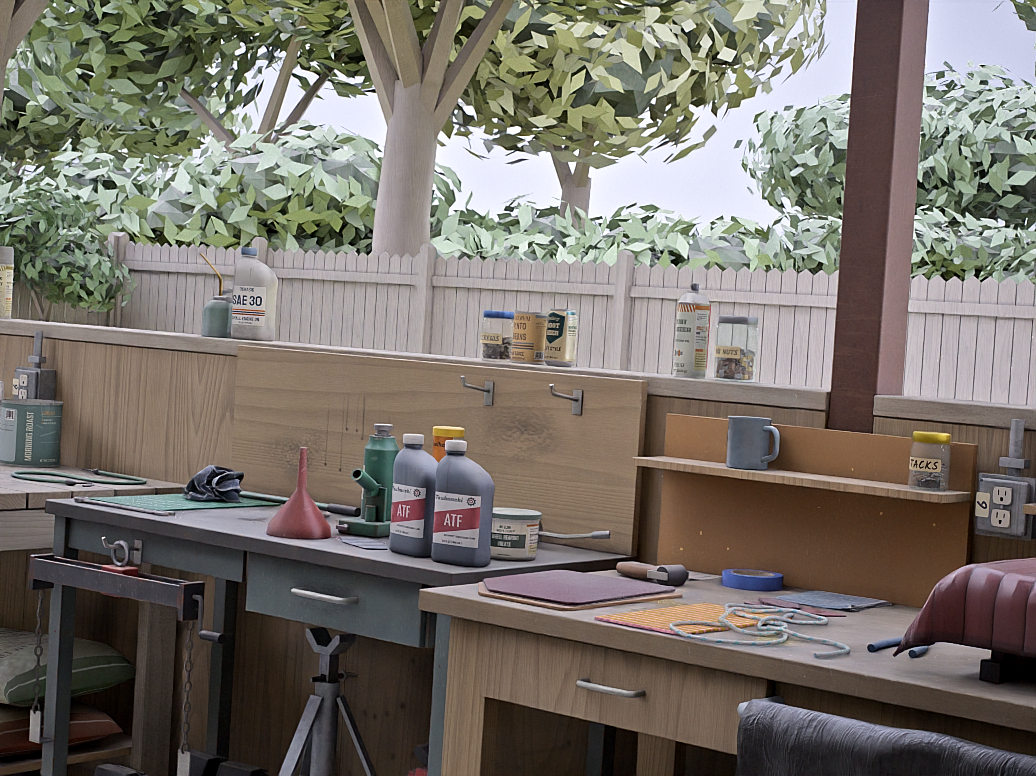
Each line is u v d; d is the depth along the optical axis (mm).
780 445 3725
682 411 3916
